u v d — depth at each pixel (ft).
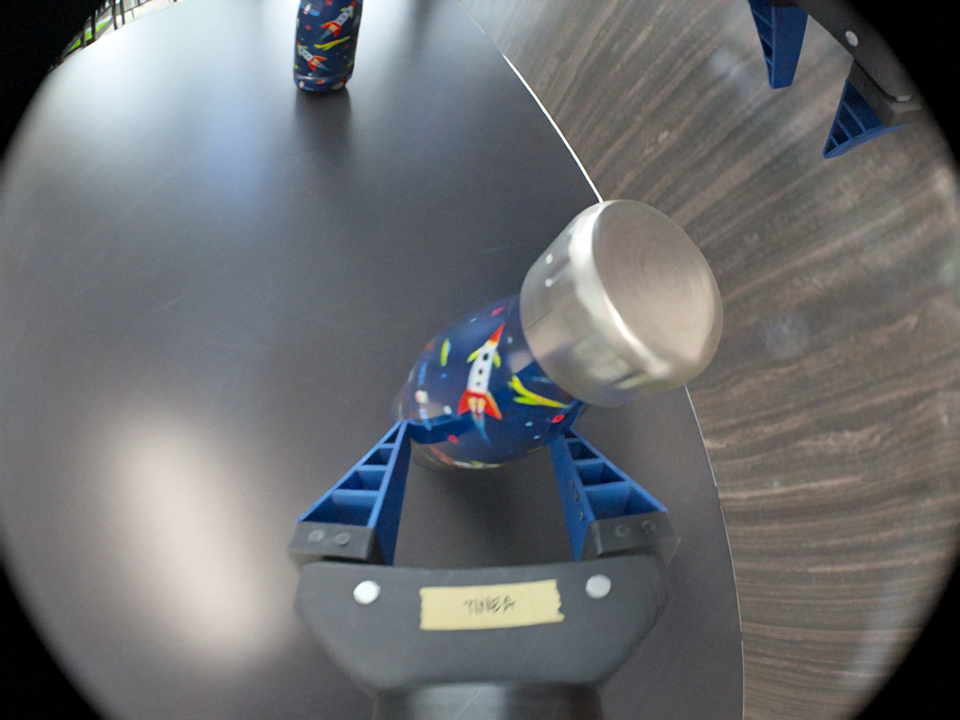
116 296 0.618
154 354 0.632
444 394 0.401
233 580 0.569
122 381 0.586
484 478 0.800
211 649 0.492
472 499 0.779
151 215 0.693
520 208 1.047
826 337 0.610
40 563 0.329
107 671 0.318
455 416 0.397
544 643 0.209
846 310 0.545
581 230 0.211
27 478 0.385
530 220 1.045
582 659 0.194
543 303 0.236
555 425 0.350
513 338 0.298
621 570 0.260
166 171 0.732
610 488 0.389
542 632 0.218
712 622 0.872
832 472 0.623
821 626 0.581
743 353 0.850
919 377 0.375
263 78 0.918
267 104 0.893
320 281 0.806
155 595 0.483
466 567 0.731
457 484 0.779
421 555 0.712
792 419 0.734
